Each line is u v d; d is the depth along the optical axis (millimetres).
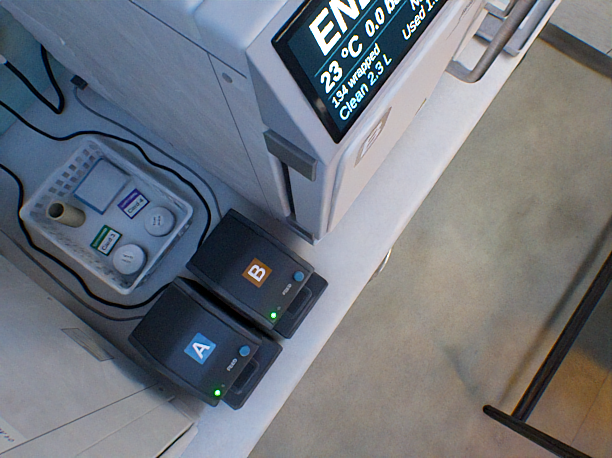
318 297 628
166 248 645
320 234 560
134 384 550
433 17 304
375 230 690
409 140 727
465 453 1420
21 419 346
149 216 662
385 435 1432
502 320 1519
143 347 538
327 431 1435
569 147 1673
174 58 293
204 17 216
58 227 687
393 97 328
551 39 1776
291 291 566
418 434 1433
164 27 254
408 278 1553
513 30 493
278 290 559
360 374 1477
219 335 538
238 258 554
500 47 525
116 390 502
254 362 557
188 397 632
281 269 559
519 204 1619
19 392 376
